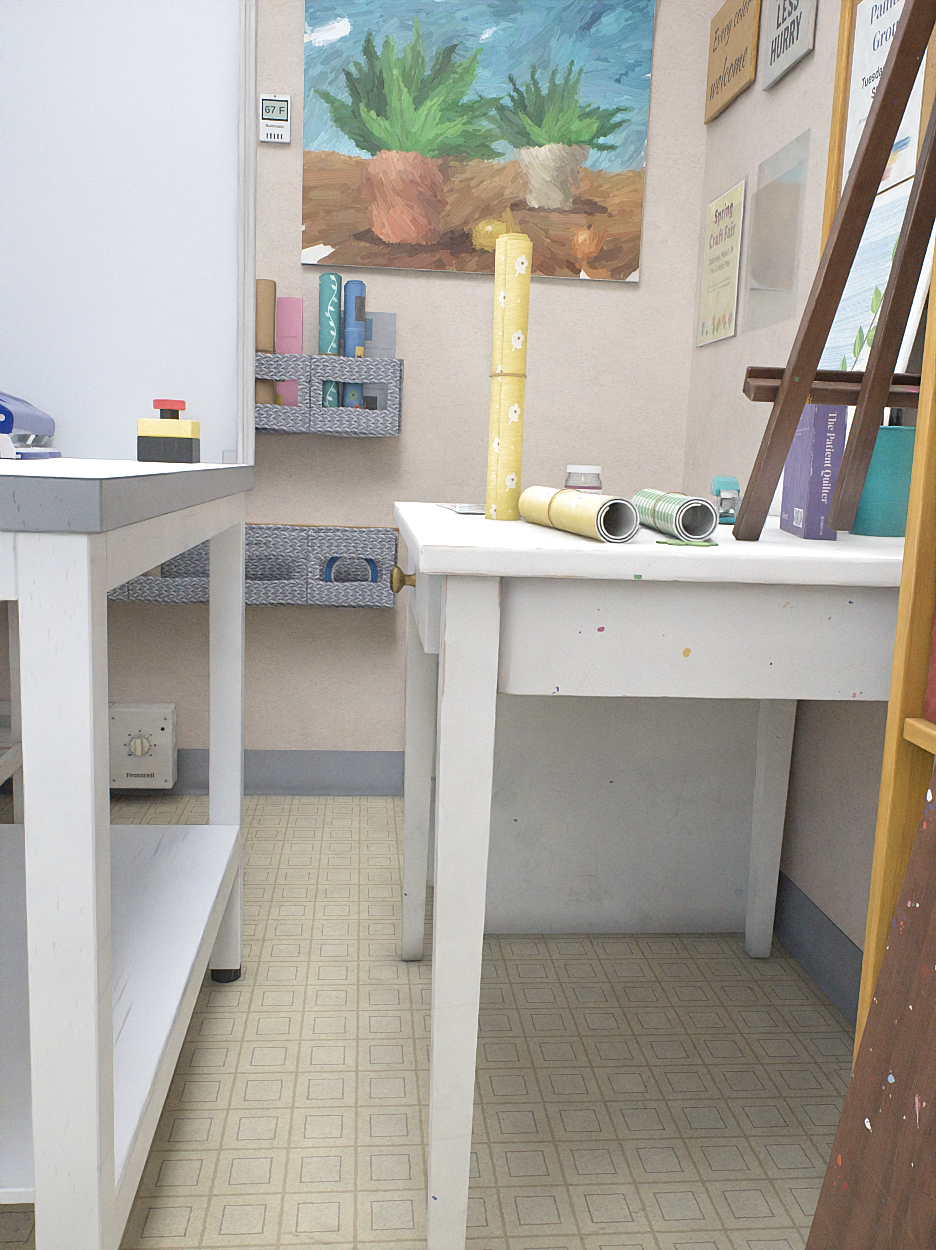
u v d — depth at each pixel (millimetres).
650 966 1626
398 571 1188
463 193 2198
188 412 1450
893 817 802
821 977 1591
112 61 1374
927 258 1264
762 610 893
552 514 1025
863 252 1446
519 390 1160
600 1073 1335
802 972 1625
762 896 1644
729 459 2058
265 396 2152
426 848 1580
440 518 1166
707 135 2238
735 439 2027
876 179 840
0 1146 792
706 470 2194
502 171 2198
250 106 1379
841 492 973
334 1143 1180
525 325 1153
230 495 1235
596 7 2165
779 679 903
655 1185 1131
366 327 2212
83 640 651
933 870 653
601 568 837
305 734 2364
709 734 1697
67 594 646
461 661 862
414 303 2242
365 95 2150
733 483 1309
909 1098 635
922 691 789
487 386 2283
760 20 1946
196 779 2353
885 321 897
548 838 1698
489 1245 1036
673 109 2231
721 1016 1486
